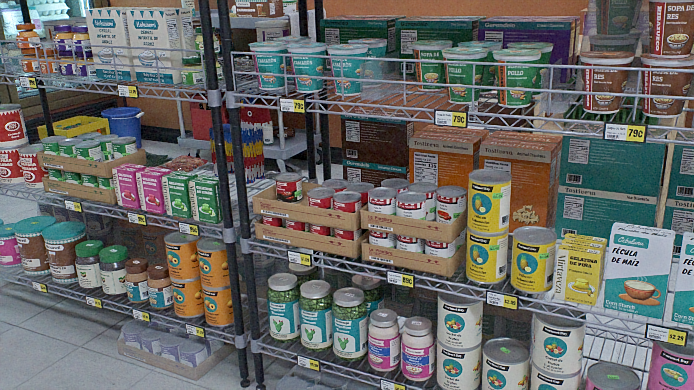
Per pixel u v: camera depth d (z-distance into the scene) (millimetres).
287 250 1605
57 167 1943
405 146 1724
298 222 1598
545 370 1400
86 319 2247
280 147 3445
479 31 1533
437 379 1569
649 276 1230
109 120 4111
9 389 1898
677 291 1218
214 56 1541
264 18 3205
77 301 2369
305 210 1561
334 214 1525
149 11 1602
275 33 1844
